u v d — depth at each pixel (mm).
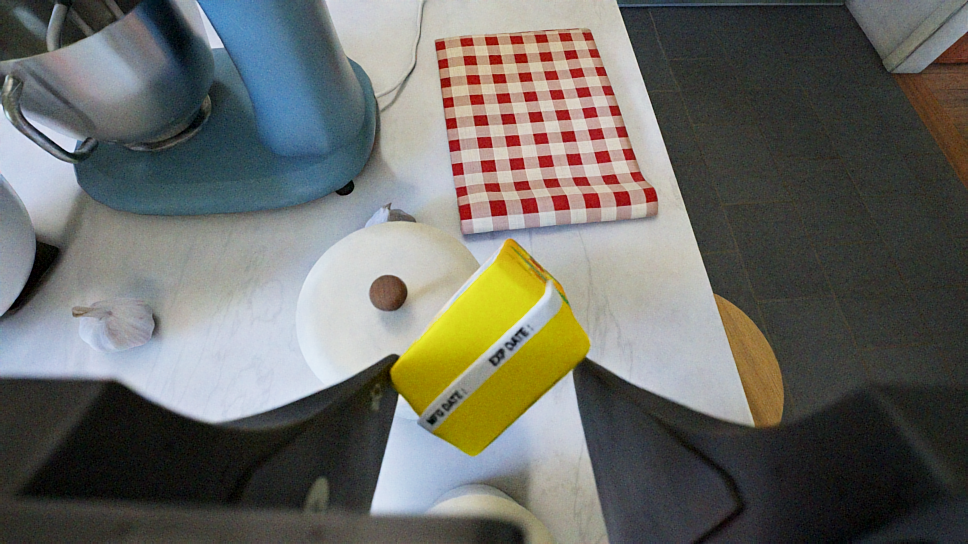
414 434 381
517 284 123
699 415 85
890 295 1461
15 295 383
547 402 397
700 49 1936
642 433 90
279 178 446
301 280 438
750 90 1840
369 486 119
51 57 301
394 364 142
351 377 114
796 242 1534
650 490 86
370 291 238
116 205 439
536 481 369
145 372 395
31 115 345
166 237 452
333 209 473
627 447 99
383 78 556
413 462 372
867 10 2010
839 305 1439
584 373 136
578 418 392
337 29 592
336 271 265
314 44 374
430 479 367
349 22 599
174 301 424
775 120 1774
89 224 455
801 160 1691
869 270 1498
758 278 1469
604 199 466
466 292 126
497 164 499
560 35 591
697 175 1641
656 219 483
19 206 381
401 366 132
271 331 415
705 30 1991
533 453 378
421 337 130
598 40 601
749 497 56
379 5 616
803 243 1534
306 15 352
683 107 1783
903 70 1913
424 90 550
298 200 455
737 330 716
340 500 97
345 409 97
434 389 131
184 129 458
